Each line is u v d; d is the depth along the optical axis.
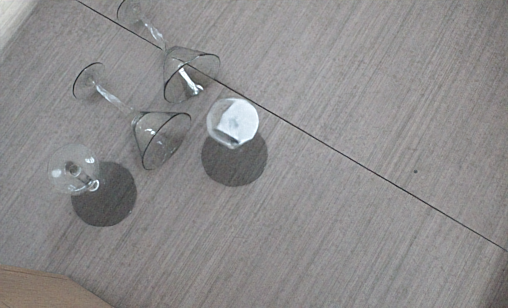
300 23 1.057
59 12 1.051
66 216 0.957
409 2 1.075
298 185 0.982
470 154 1.003
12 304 0.244
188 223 0.960
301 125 1.008
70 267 0.937
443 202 0.981
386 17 1.066
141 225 0.957
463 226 0.971
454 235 0.967
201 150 0.992
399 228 0.967
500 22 1.071
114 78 1.021
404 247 0.960
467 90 1.034
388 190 0.983
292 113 1.013
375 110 1.019
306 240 0.959
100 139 0.992
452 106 1.025
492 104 1.028
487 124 1.018
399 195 0.982
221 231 0.959
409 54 1.048
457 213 0.976
